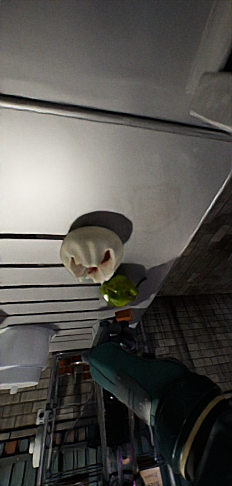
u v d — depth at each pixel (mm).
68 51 70
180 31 69
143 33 69
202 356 1838
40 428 1122
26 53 69
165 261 194
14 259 161
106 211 133
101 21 65
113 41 69
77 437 1388
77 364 1463
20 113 83
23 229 136
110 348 183
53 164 102
